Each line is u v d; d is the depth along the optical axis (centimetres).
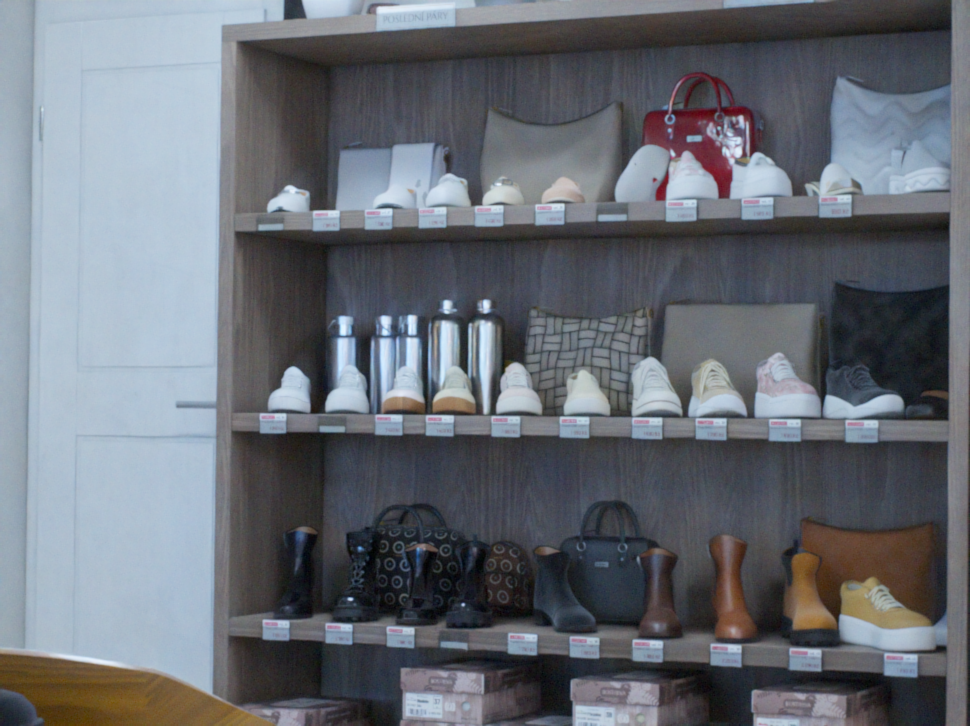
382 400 562.2
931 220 494.8
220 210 547.1
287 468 567.5
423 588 539.0
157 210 605.7
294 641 570.6
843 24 513.8
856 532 517.3
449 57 567.2
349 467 580.2
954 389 473.6
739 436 492.8
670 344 533.6
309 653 577.1
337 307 582.6
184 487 600.4
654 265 547.5
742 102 539.3
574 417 508.2
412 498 572.7
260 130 556.0
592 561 539.8
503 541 556.9
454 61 570.5
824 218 492.9
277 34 541.6
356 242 575.9
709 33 527.7
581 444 554.3
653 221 505.3
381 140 578.4
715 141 529.3
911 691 519.8
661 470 545.7
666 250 546.3
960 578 472.3
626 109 551.3
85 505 613.0
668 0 501.3
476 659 546.8
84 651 612.2
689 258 543.9
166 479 602.8
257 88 554.8
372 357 563.9
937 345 506.6
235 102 546.1
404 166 566.0
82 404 614.1
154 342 605.2
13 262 618.4
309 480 576.9
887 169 510.5
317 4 543.7
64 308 617.1
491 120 555.8
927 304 510.4
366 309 579.2
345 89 583.0
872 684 503.9
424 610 529.5
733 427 493.4
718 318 530.4
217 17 599.3
